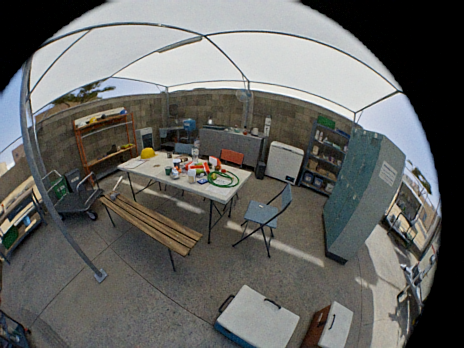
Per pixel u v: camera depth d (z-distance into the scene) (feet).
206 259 5.493
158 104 13.094
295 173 9.669
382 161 1.976
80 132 7.698
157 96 12.339
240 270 5.131
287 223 7.054
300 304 3.919
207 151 12.838
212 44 3.926
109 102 8.574
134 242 5.978
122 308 3.835
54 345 1.876
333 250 4.960
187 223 6.941
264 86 8.285
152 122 13.817
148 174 5.388
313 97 6.608
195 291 4.527
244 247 5.928
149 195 8.733
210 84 10.340
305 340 2.788
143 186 9.606
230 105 11.108
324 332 2.234
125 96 9.480
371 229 3.293
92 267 4.101
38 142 4.879
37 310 2.546
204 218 7.225
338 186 5.710
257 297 3.244
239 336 2.571
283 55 3.305
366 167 2.927
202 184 4.751
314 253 5.540
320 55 1.841
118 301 3.995
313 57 2.279
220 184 4.778
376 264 4.336
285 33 1.535
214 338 3.364
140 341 3.116
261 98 9.283
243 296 3.289
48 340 1.875
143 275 4.859
